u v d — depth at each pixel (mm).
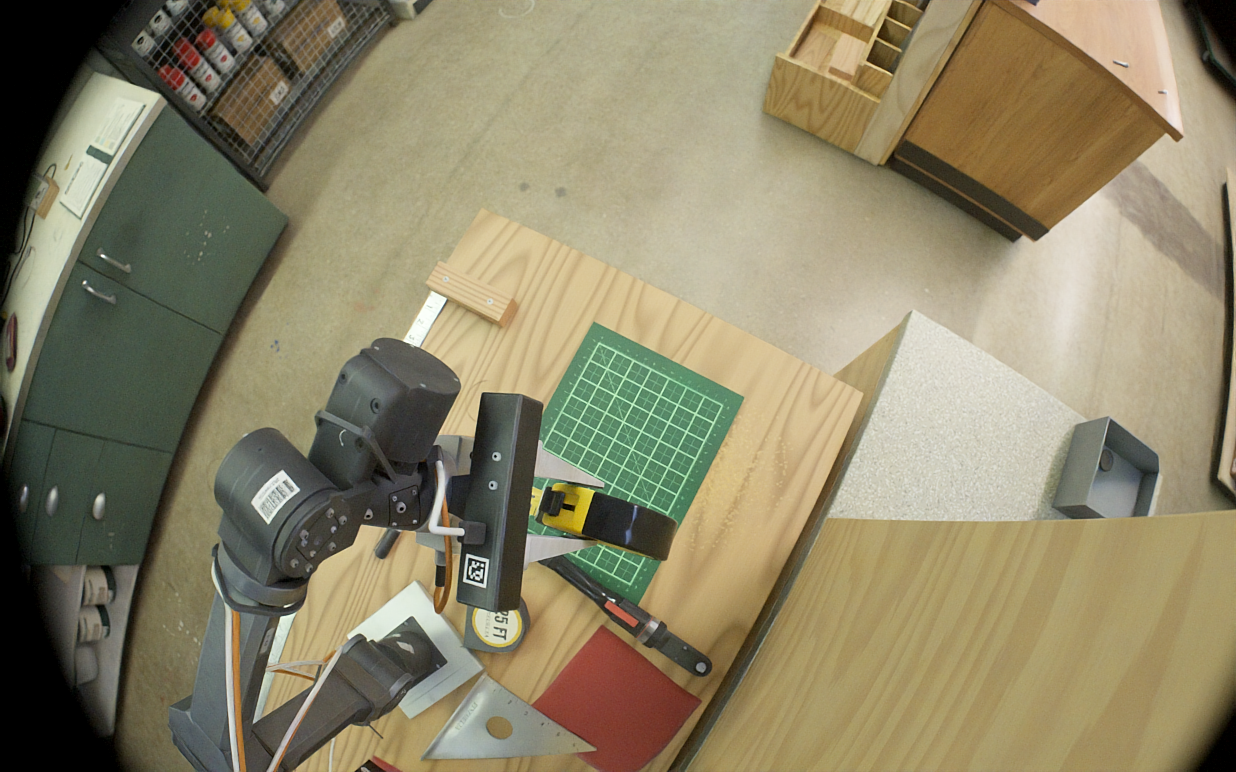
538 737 684
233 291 1588
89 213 863
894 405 780
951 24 1137
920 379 787
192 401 1571
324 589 725
